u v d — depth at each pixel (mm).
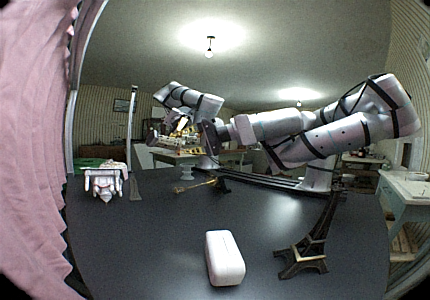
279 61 1825
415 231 283
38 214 140
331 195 194
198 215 451
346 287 81
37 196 156
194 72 2443
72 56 298
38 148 212
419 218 201
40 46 95
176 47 1564
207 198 604
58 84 322
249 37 1307
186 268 201
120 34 1115
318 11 665
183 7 809
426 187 272
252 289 139
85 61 1577
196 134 4757
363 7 382
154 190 652
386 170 700
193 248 276
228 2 746
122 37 1184
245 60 1909
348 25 713
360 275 99
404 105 189
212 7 823
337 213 406
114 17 793
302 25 935
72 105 651
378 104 250
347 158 1708
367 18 496
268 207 516
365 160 1533
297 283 137
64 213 761
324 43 1155
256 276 177
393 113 215
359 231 265
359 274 103
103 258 179
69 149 663
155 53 1687
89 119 2764
